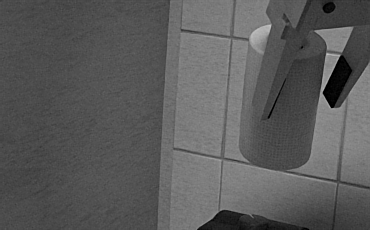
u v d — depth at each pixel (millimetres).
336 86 497
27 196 878
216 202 1118
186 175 1126
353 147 1035
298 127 504
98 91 972
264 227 958
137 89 1053
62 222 948
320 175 1057
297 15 404
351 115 1027
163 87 1114
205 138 1104
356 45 477
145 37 1048
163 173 1144
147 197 1126
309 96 496
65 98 913
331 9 402
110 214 1045
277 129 501
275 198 1086
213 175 1111
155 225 1160
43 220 912
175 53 1100
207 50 1077
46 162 901
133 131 1063
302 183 1069
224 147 1097
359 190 1043
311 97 498
